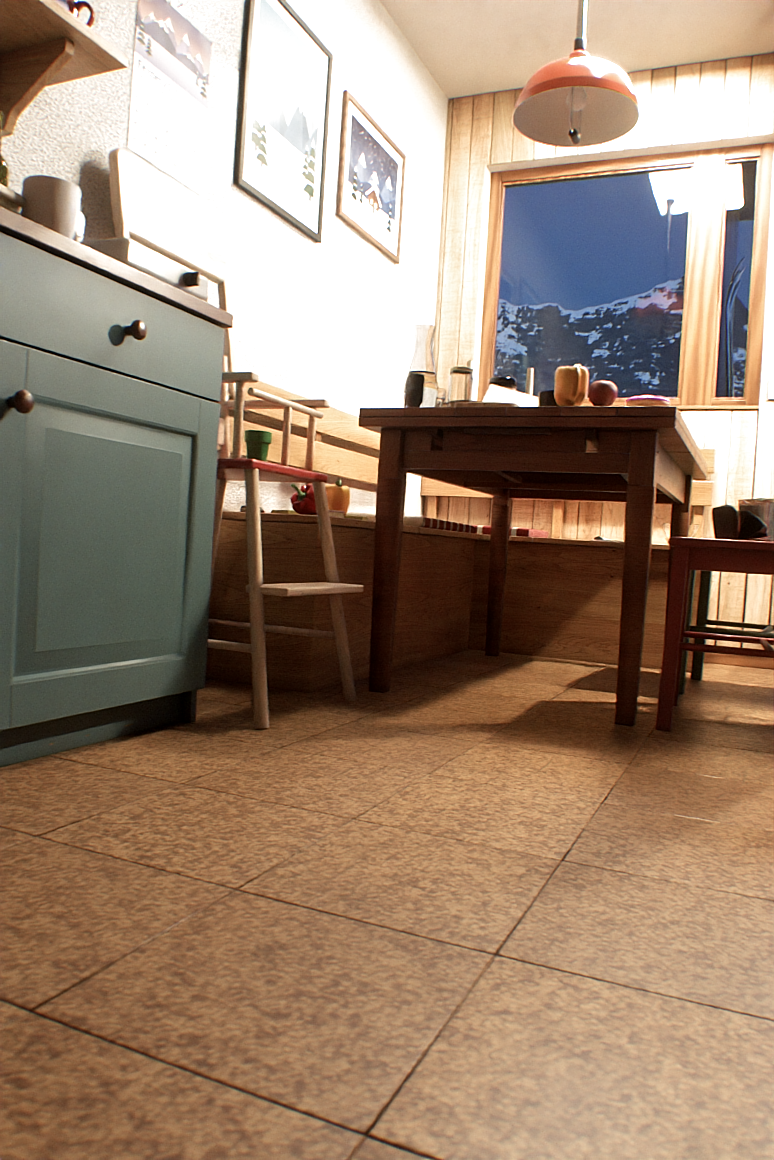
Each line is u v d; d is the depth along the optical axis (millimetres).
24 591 1349
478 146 3853
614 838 1217
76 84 1882
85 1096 586
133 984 742
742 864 1136
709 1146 571
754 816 1361
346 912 920
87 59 1692
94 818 1167
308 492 2290
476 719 2029
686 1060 674
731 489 3442
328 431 2978
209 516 1776
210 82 2317
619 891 1022
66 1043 647
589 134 2748
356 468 3198
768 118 3366
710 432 3472
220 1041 665
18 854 1019
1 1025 664
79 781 1334
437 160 3843
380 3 3215
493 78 3706
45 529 1374
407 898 967
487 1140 568
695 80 3475
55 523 1393
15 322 1286
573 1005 752
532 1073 647
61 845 1059
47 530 1378
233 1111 582
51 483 1379
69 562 1427
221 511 2272
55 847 1050
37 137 1797
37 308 1323
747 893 1034
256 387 2548
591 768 1619
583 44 2564
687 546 1998
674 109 3512
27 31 1599
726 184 3511
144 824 1157
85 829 1122
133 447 1551
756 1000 774
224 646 1839
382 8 3233
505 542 3264
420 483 3925
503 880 1037
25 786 1288
